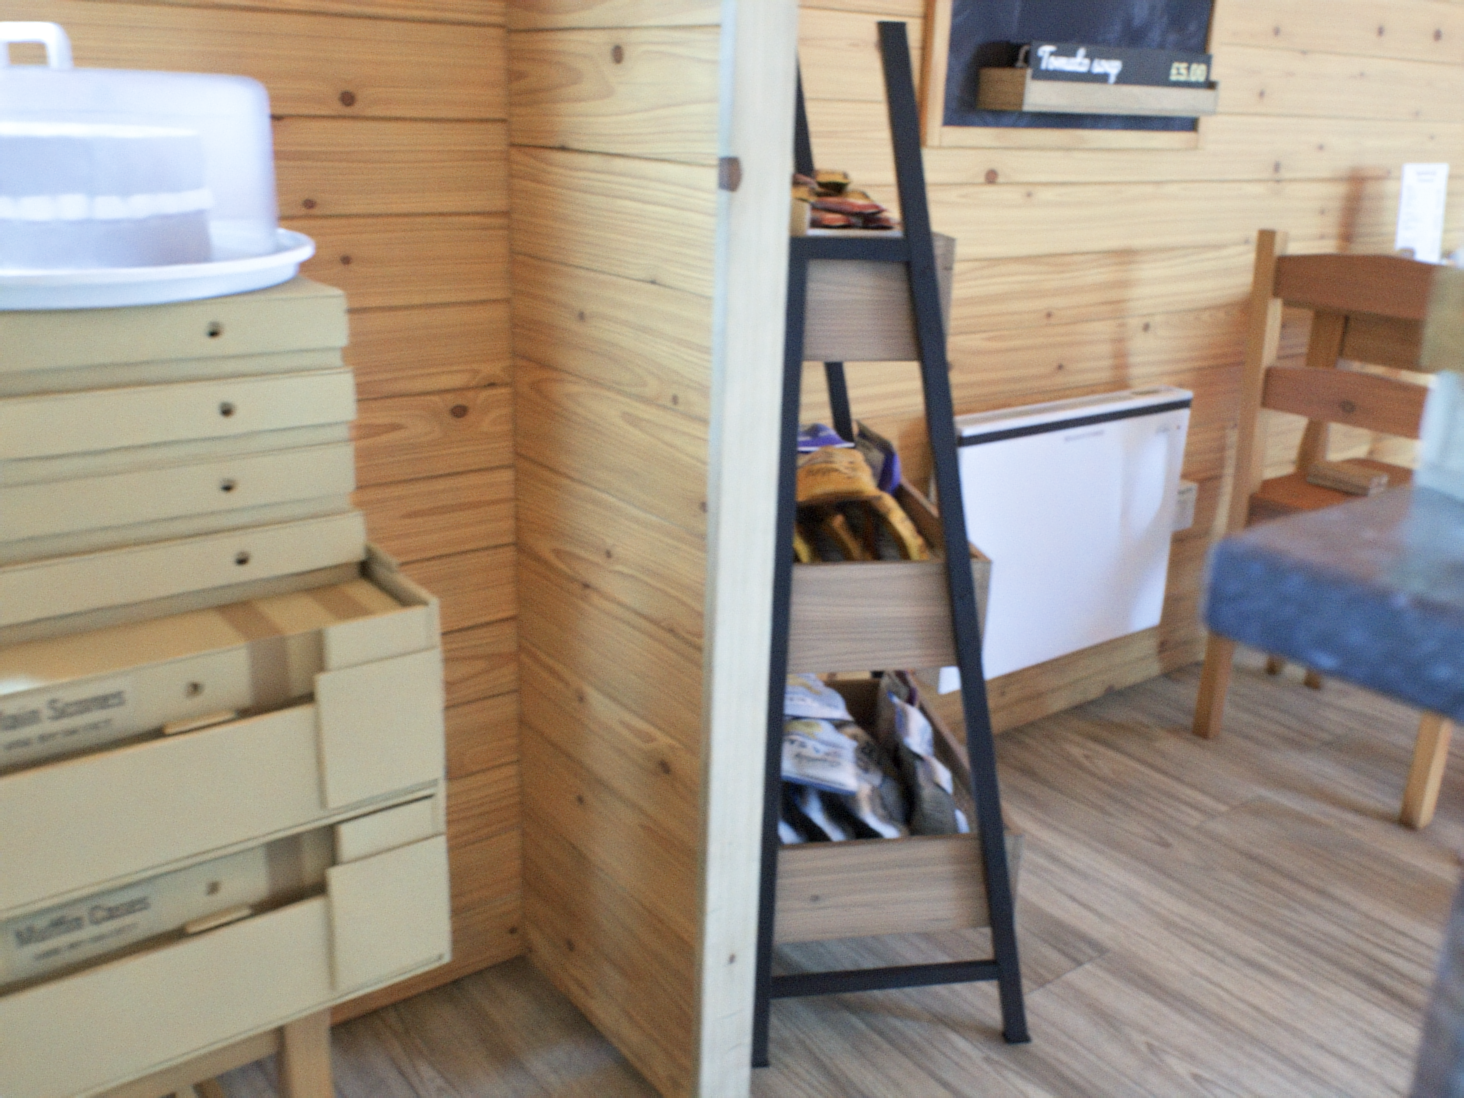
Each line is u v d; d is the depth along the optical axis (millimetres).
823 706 1724
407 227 1374
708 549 1234
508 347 1481
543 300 1413
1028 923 1841
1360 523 508
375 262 1363
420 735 900
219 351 842
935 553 1580
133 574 845
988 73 1911
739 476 1214
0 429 776
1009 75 1882
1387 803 2200
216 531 876
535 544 1519
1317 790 2233
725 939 1373
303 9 1255
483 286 1442
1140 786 2224
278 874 892
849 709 1931
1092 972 1742
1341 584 450
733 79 1095
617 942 1522
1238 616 481
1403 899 1931
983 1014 1654
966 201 1994
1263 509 2249
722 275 1148
